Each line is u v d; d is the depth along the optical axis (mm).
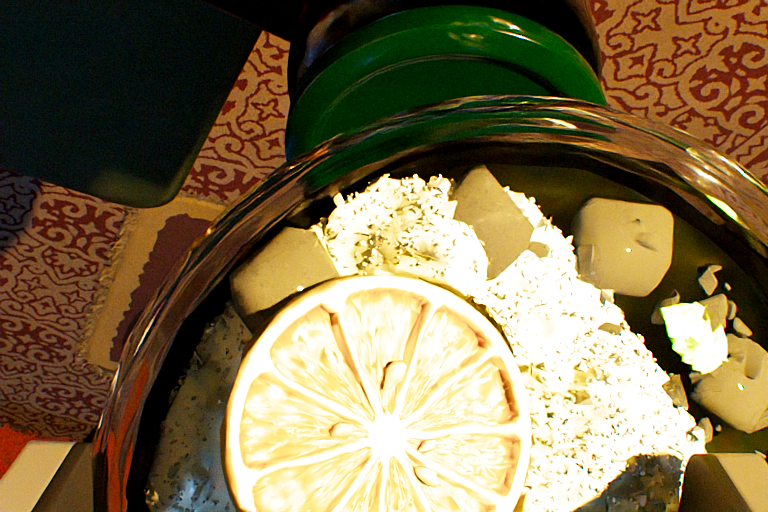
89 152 711
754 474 93
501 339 100
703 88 1208
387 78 223
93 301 1597
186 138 705
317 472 92
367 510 93
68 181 743
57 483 89
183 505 101
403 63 218
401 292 98
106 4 599
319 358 94
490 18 214
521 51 215
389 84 224
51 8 600
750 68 1179
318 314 95
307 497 92
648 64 1177
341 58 219
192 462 100
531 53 216
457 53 215
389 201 102
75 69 642
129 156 716
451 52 214
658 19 1121
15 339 1703
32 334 1689
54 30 614
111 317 1632
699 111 1241
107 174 733
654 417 105
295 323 94
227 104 1238
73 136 696
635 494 104
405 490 95
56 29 613
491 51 214
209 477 101
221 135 1283
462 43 213
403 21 215
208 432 101
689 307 107
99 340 1692
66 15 604
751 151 1300
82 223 1435
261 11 390
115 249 1487
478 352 100
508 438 100
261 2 386
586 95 226
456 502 97
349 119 234
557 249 104
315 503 92
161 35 622
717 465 95
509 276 104
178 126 693
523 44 214
